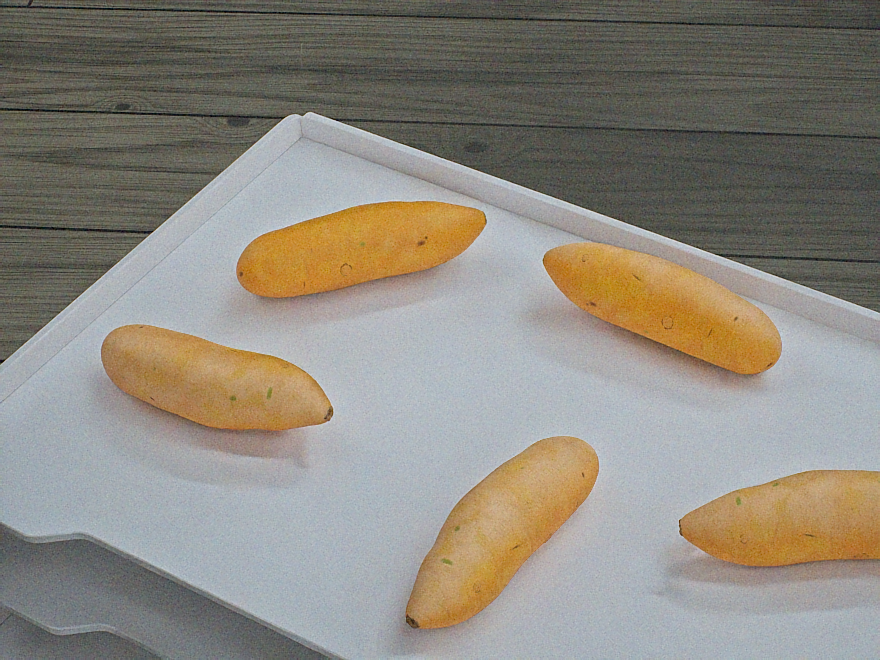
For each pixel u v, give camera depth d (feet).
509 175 5.956
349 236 3.563
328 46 6.480
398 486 3.291
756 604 3.076
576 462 3.174
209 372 3.328
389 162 3.869
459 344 3.519
